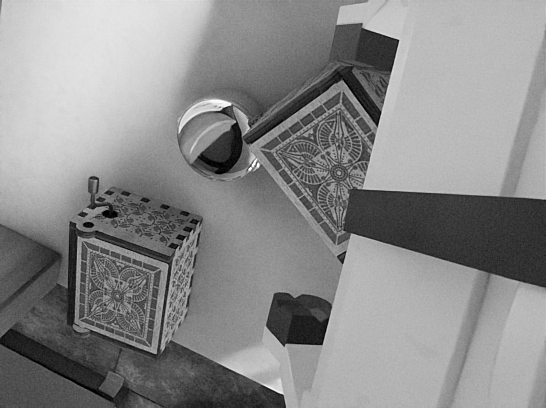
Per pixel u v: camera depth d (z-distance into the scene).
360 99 0.209
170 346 1.563
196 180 0.287
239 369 0.336
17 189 0.320
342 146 0.218
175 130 0.278
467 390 0.089
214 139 0.251
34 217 0.326
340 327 0.118
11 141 0.306
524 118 0.084
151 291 0.275
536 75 0.083
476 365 0.088
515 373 0.061
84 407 1.543
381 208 0.103
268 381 0.334
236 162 0.253
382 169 0.112
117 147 0.291
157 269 0.268
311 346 0.161
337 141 0.218
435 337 0.093
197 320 0.327
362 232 0.111
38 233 0.330
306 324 0.159
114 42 0.266
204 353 0.337
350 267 0.118
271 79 0.254
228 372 1.549
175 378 1.614
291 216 0.282
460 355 0.090
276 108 0.232
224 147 0.252
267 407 1.570
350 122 0.213
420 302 0.097
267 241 0.292
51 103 0.289
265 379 0.334
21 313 0.312
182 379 1.608
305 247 0.288
